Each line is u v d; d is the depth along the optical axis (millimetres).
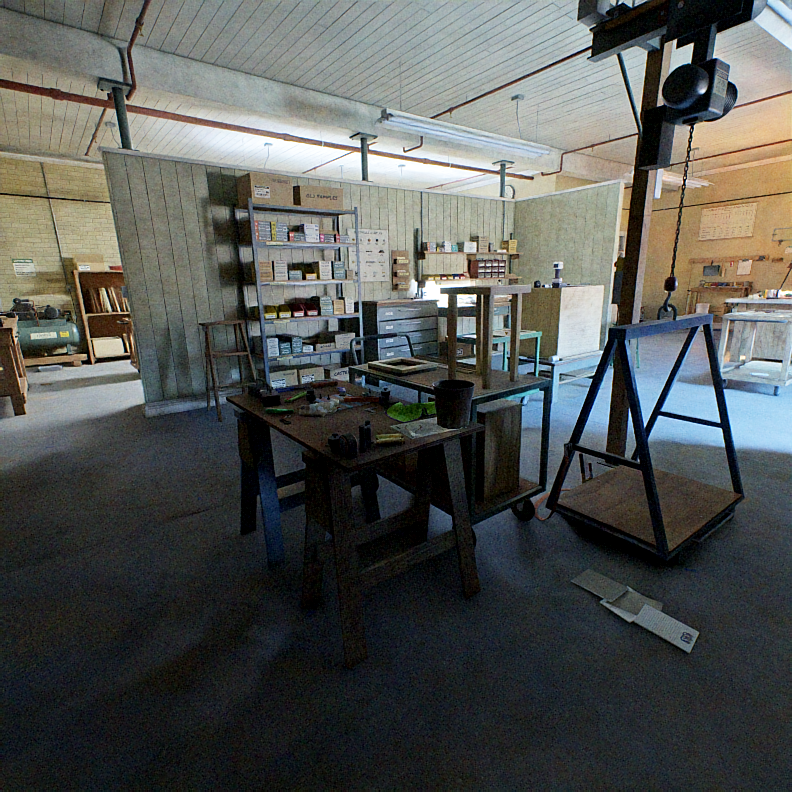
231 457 3441
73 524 2560
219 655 1641
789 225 8739
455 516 1837
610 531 2185
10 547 2363
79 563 2205
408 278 6142
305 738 1343
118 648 1692
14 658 1673
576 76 4745
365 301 5494
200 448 3644
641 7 2101
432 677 1527
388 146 7004
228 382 4948
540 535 2323
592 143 7214
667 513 2303
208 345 4329
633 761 1269
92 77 3842
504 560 2128
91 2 3372
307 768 1265
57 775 1281
